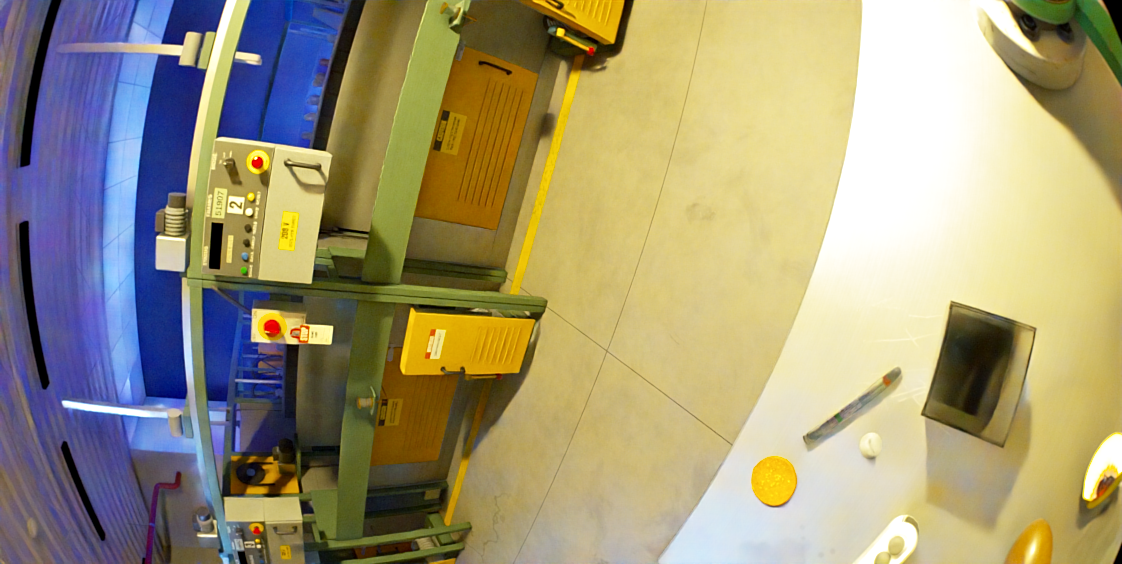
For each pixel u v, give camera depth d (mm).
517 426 2150
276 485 2264
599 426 1654
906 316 226
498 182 2157
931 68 182
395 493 2589
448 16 1331
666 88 1445
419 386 2417
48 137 1587
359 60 1972
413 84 1386
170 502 4189
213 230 1085
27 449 1413
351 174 2207
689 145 1360
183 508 4319
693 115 1341
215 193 1050
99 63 2033
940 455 179
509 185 2202
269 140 4456
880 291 249
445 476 2826
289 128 4521
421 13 2006
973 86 146
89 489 2302
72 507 1874
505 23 1828
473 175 2078
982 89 138
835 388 278
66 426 2074
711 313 1264
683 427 1309
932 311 205
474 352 1863
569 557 1696
